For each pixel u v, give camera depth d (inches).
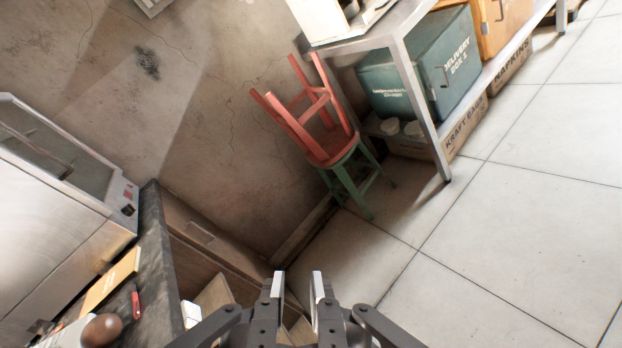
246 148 53.25
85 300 26.05
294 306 48.20
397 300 45.27
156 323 17.94
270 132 55.03
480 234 44.73
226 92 48.30
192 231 37.60
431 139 47.08
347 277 53.49
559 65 58.33
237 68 48.15
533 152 48.85
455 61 46.99
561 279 35.40
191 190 49.85
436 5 53.11
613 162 40.78
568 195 41.27
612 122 44.61
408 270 47.55
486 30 49.84
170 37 41.64
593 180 40.71
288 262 65.29
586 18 62.83
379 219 58.40
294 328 48.34
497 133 55.85
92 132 39.83
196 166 49.12
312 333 45.80
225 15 44.79
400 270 48.37
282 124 51.52
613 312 31.01
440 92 46.86
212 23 44.12
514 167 49.01
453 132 55.60
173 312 18.11
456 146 57.67
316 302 6.01
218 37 45.16
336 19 40.38
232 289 39.53
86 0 35.65
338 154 49.34
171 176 47.33
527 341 33.39
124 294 23.30
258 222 59.55
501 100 61.04
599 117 46.33
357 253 55.87
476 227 45.84
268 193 58.83
